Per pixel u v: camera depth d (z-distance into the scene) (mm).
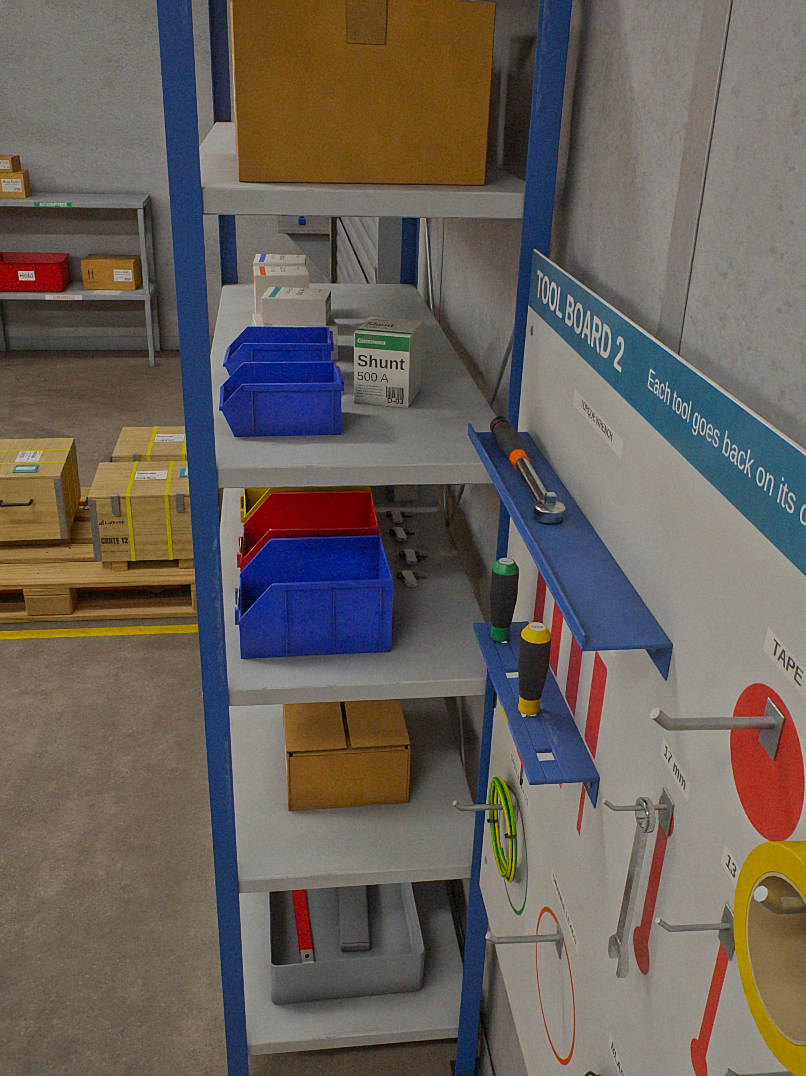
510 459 1127
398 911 2046
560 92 1146
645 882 878
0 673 3023
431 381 1664
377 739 1737
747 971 552
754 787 670
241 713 2001
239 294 2205
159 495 3223
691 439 757
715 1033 741
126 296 5749
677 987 811
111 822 2461
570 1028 1125
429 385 1644
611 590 879
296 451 1355
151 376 5774
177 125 1112
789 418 711
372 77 1171
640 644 799
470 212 1195
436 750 1915
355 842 1685
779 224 718
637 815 832
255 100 1164
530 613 1256
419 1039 1815
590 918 1040
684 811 788
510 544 1354
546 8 1107
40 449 3547
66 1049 1903
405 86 1181
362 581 1485
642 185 979
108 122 5700
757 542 657
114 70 5591
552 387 1130
